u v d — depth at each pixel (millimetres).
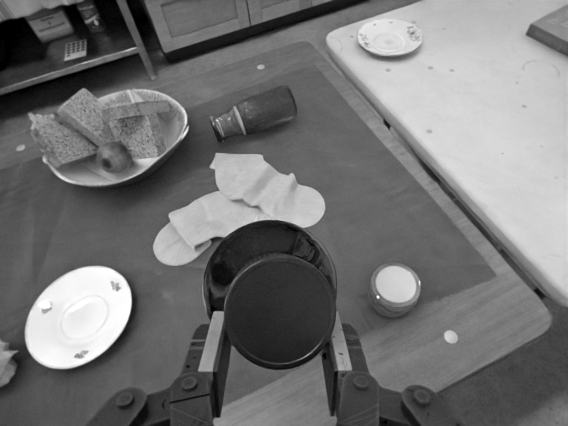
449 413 114
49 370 500
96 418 110
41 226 633
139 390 120
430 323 501
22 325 538
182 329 519
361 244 573
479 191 613
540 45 812
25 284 574
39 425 464
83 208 648
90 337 515
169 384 480
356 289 533
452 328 495
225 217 615
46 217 643
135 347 509
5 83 1795
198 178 668
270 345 137
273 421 450
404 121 714
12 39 2014
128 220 628
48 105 2000
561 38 778
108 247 601
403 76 786
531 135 672
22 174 703
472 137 679
